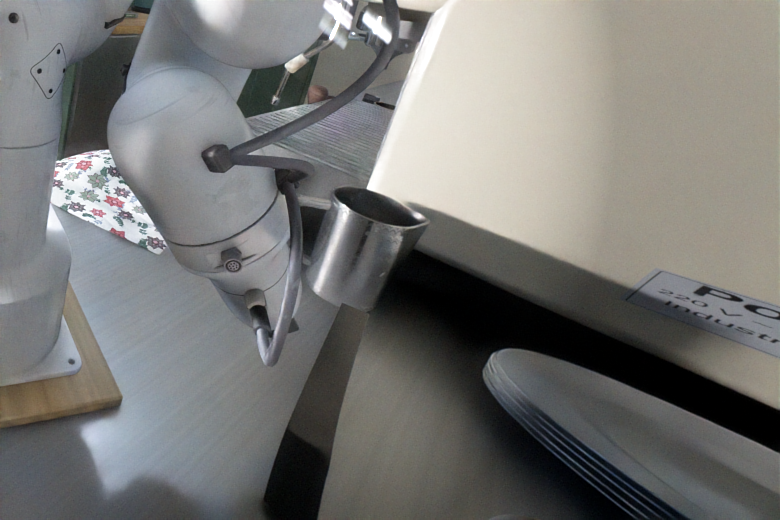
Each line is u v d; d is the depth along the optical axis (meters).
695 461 0.377
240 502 0.280
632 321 0.416
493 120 0.431
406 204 0.487
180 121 0.231
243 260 0.249
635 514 0.344
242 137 0.237
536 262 0.431
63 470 0.280
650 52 0.390
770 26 0.376
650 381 0.469
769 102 0.378
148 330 0.402
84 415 0.318
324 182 0.561
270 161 0.218
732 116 0.382
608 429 0.373
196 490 0.280
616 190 0.404
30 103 0.272
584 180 0.409
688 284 0.401
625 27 0.393
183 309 0.432
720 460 0.382
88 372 0.340
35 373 0.328
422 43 0.471
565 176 0.413
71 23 0.281
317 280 0.470
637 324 0.416
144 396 0.338
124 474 0.283
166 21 0.294
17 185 0.291
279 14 0.199
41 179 0.302
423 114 0.468
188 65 0.298
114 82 2.204
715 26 0.381
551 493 0.348
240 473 0.293
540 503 0.340
